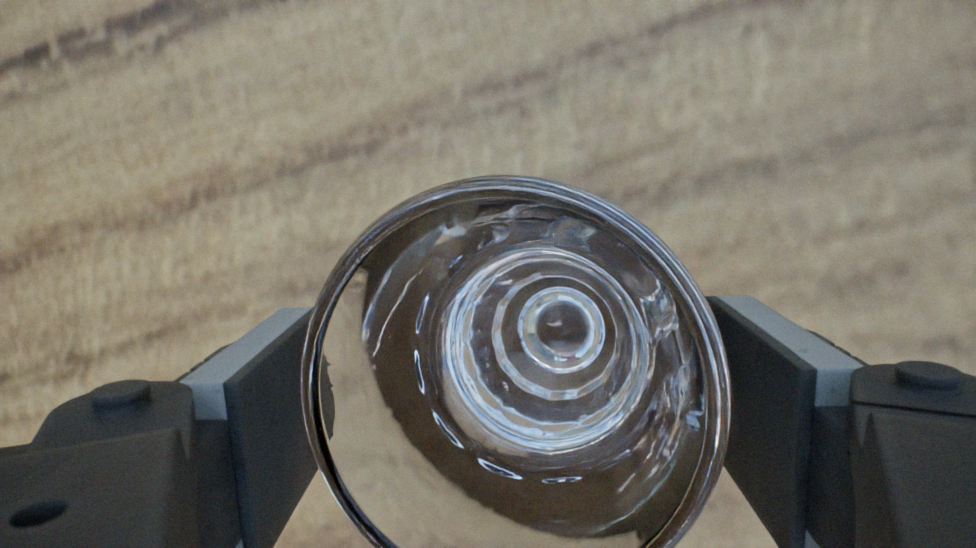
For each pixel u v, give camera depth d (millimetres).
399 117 158
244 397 70
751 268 142
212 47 169
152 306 178
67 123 181
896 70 133
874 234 136
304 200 166
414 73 157
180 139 173
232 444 70
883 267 136
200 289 175
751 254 142
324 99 162
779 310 141
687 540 149
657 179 145
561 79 149
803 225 139
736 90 140
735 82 140
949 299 133
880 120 134
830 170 137
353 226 163
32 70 182
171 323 177
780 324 83
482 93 153
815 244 139
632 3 144
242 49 167
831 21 135
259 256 170
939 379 56
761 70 139
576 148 149
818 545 71
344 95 161
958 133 131
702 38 141
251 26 166
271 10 164
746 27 139
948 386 56
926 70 132
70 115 180
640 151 146
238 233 171
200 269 174
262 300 170
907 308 135
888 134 134
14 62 184
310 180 165
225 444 69
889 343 137
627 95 145
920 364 60
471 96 154
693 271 145
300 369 89
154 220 176
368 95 160
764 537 145
